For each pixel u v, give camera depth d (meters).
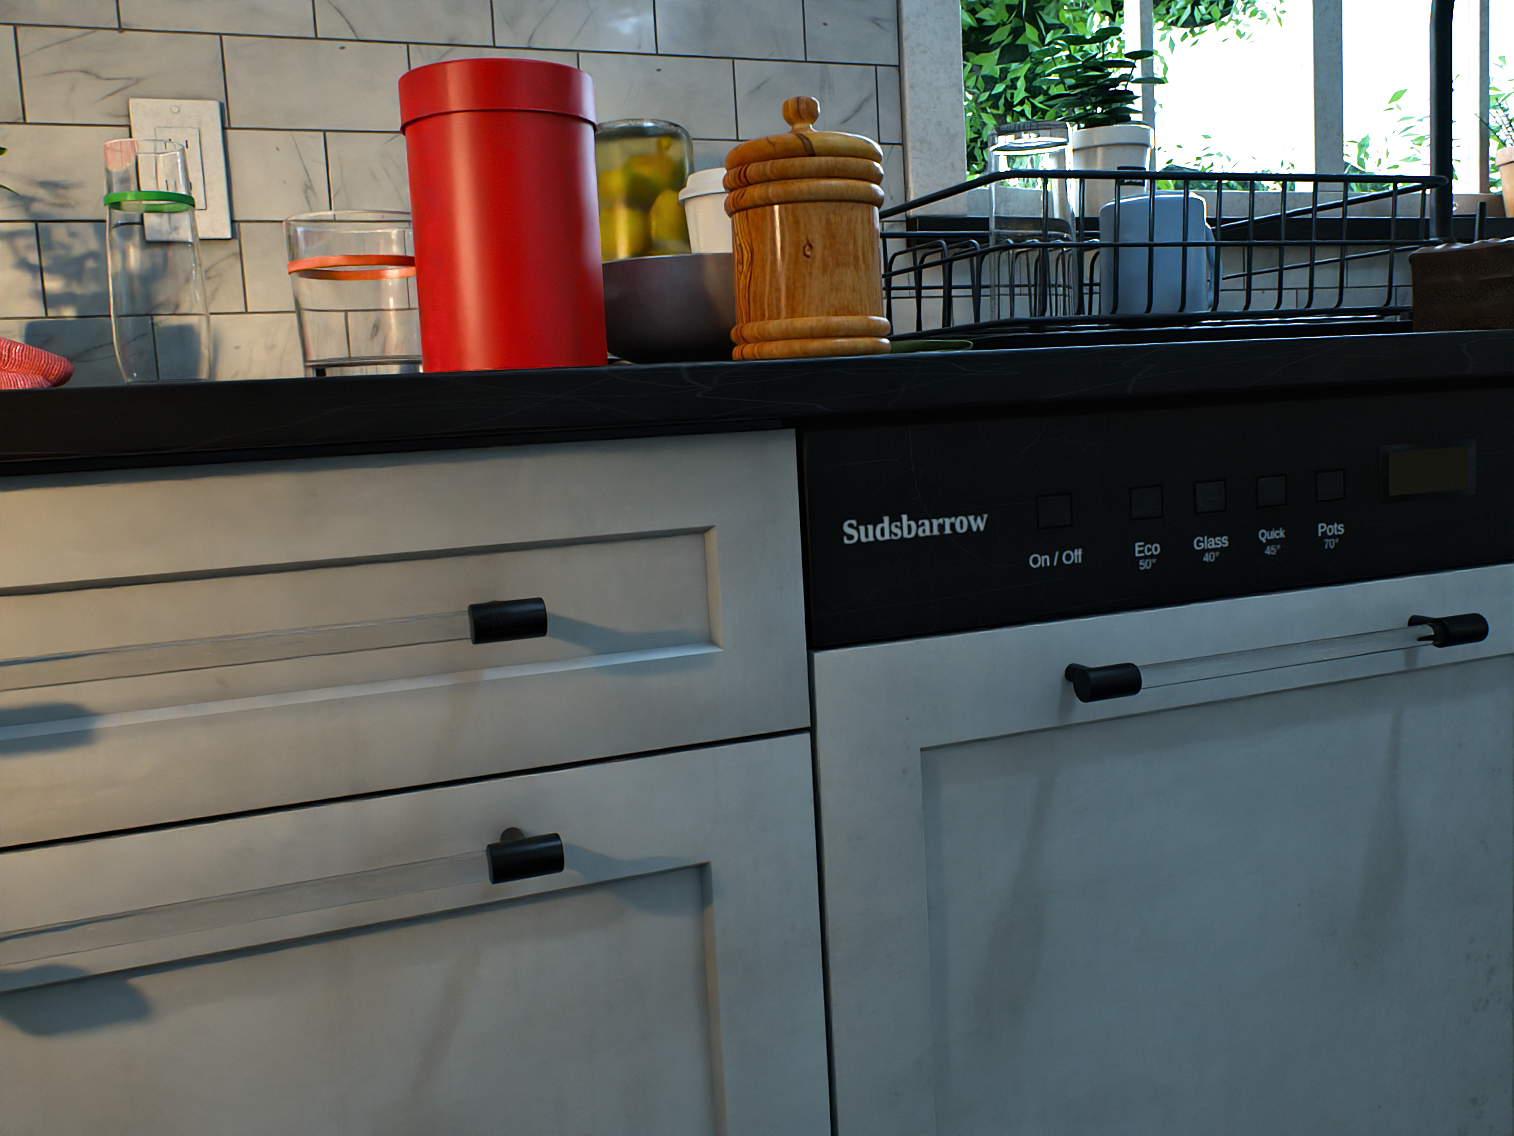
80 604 0.600
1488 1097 0.962
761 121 1.327
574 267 0.708
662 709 0.699
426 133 0.691
